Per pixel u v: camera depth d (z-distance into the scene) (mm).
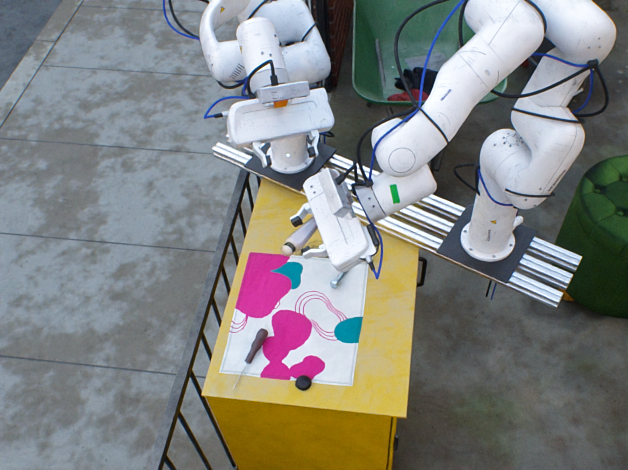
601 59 1079
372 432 1414
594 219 2171
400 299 1468
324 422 1402
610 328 2486
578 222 2259
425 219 1567
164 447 1376
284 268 1525
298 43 1466
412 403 2319
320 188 1185
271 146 1641
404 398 1324
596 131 3140
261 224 1609
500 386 2351
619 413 2280
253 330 1426
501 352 2434
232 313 1455
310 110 1207
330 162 1696
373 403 1319
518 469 2170
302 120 1201
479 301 2571
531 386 2349
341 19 3325
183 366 1489
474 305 2561
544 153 1152
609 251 2169
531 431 2248
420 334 2487
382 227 1578
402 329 1421
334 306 1459
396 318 1438
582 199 2227
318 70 1467
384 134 1035
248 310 1458
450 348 2449
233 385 1349
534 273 1488
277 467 1685
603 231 2146
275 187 1683
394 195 1114
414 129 1010
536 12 1070
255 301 1472
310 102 1211
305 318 1441
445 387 2354
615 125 3162
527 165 1218
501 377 2373
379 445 1471
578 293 2405
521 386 2350
